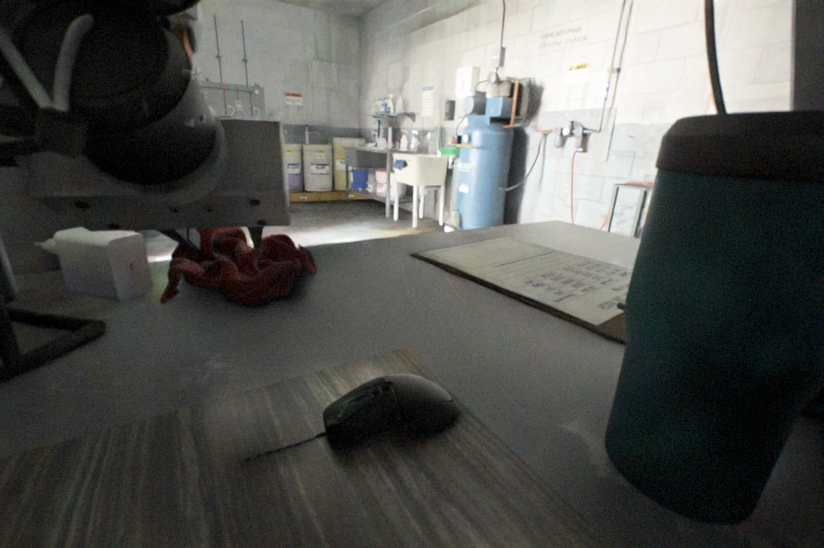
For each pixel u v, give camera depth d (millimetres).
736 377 145
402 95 5580
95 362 270
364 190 6134
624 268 521
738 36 2250
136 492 171
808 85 215
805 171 120
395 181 5201
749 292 136
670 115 2609
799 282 128
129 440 200
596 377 279
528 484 184
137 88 137
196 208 222
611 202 2645
